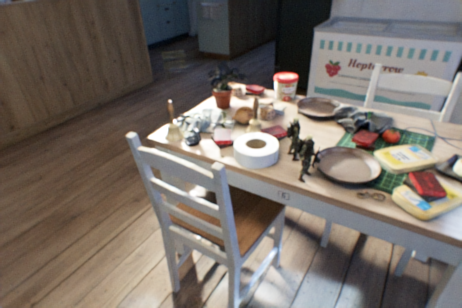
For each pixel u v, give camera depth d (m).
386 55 2.247
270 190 1.050
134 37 3.563
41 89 2.834
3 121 2.641
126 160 2.459
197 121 1.246
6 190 2.191
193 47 5.495
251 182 1.080
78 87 3.142
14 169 2.412
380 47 2.242
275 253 1.470
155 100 3.486
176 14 5.726
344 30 2.317
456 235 0.760
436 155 1.055
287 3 3.170
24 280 1.559
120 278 1.544
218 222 1.229
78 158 2.512
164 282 1.517
